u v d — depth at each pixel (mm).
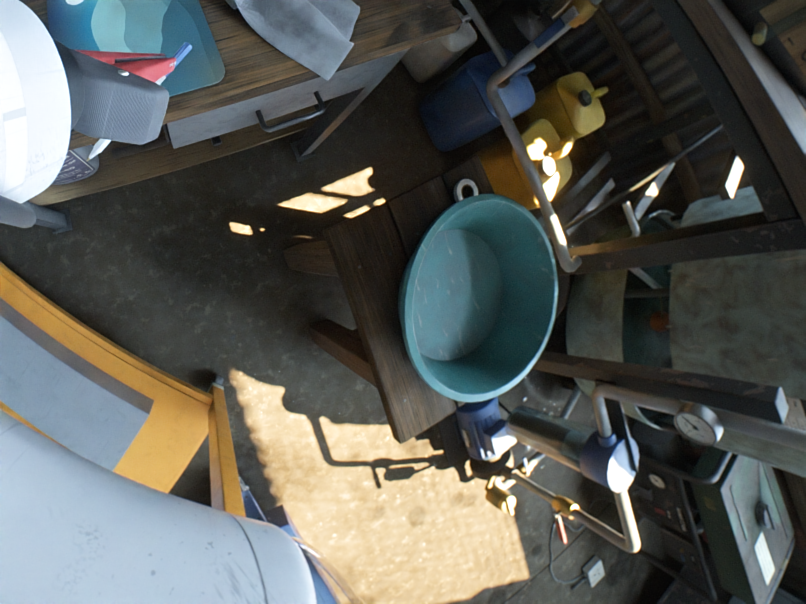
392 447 740
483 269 502
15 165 106
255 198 1183
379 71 628
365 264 533
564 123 925
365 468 714
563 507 290
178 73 454
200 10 499
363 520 607
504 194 903
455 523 532
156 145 1044
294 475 728
